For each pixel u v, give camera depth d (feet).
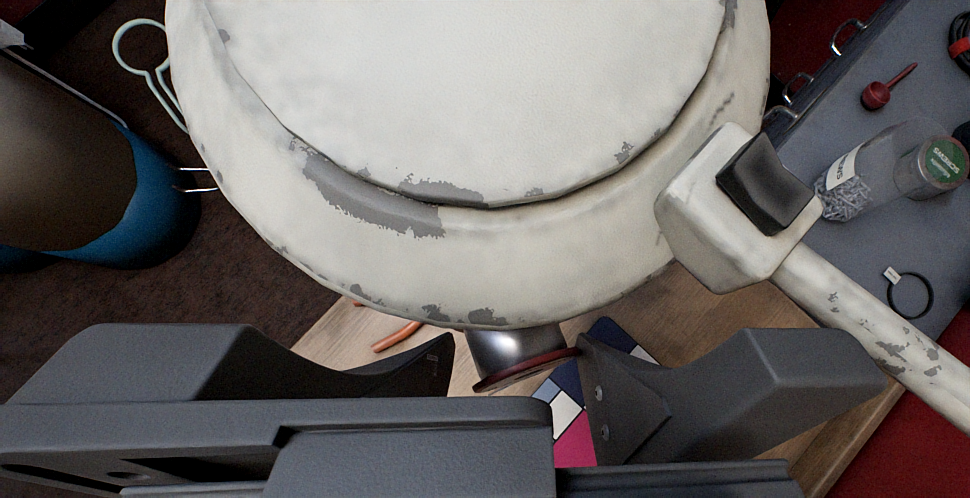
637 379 0.290
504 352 0.438
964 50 1.475
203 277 4.101
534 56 0.255
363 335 1.409
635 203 0.284
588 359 0.457
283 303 4.152
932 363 0.259
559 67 0.257
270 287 4.150
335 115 0.244
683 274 1.521
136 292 4.039
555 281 0.296
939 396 0.264
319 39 0.246
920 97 1.501
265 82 0.242
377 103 0.246
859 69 1.487
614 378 0.351
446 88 0.250
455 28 0.251
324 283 0.304
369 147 0.245
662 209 0.281
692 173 0.260
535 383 1.450
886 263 1.450
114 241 3.519
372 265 0.285
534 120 0.254
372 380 0.250
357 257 0.284
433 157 0.248
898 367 0.270
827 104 1.467
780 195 0.242
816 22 3.746
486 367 0.454
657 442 0.263
